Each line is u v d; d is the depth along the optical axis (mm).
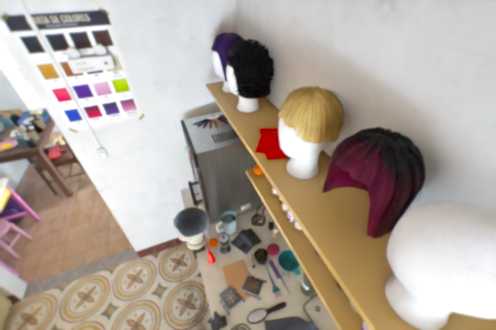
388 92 611
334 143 875
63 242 2508
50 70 1246
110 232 2587
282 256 1441
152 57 1389
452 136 499
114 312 1983
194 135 1423
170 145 1766
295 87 1024
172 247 2429
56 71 1258
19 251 2444
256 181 1295
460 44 447
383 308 511
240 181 1538
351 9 651
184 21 1346
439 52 481
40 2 1096
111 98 1430
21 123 2953
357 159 485
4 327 1931
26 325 1936
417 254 387
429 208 401
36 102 3624
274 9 1016
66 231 2612
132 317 1950
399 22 540
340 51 728
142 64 1390
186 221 1268
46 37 1169
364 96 687
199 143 1357
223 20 1418
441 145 524
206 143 1356
